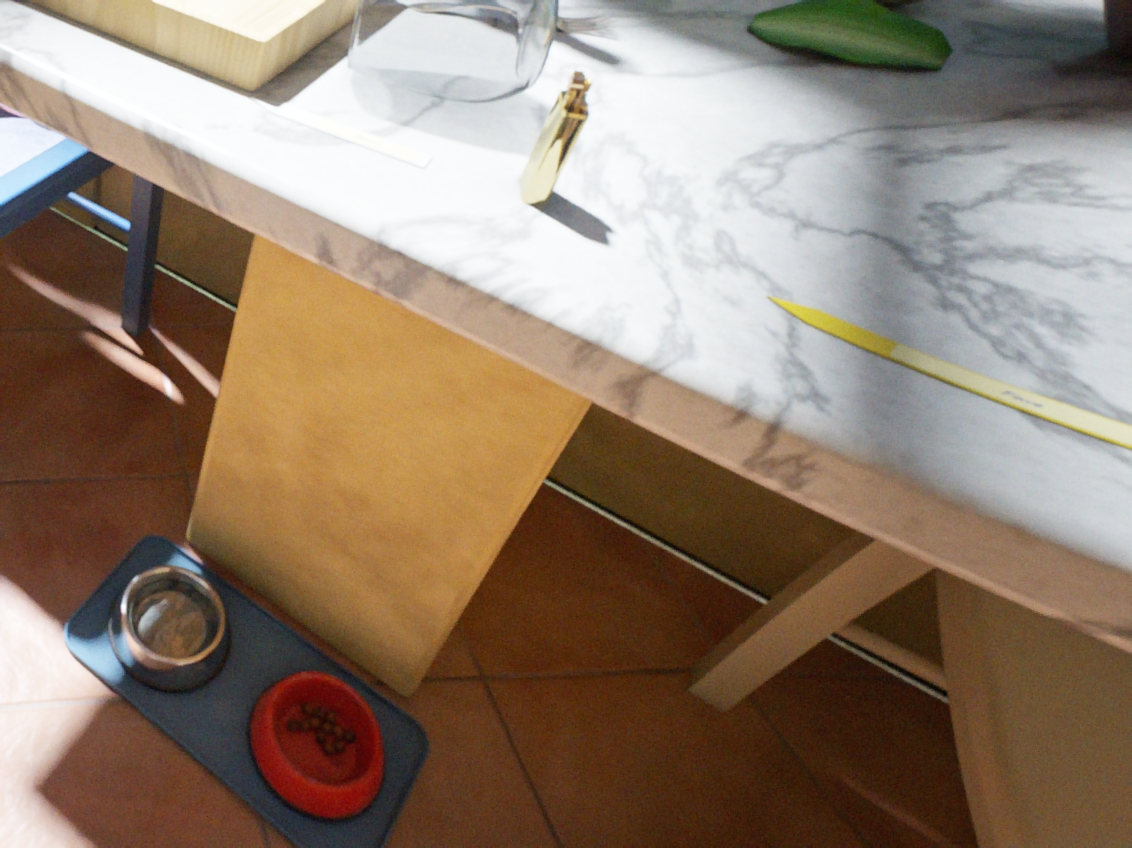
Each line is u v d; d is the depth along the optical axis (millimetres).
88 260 1678
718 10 800
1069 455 439
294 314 917
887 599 1166
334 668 1121
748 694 1152
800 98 685
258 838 980
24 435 1358
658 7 799
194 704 1076
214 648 1082
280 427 1009
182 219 1592
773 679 1170
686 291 507
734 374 460
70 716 1058
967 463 429
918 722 1160
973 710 694
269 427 1021
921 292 520
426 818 1009
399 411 892
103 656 1110
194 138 595
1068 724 687
